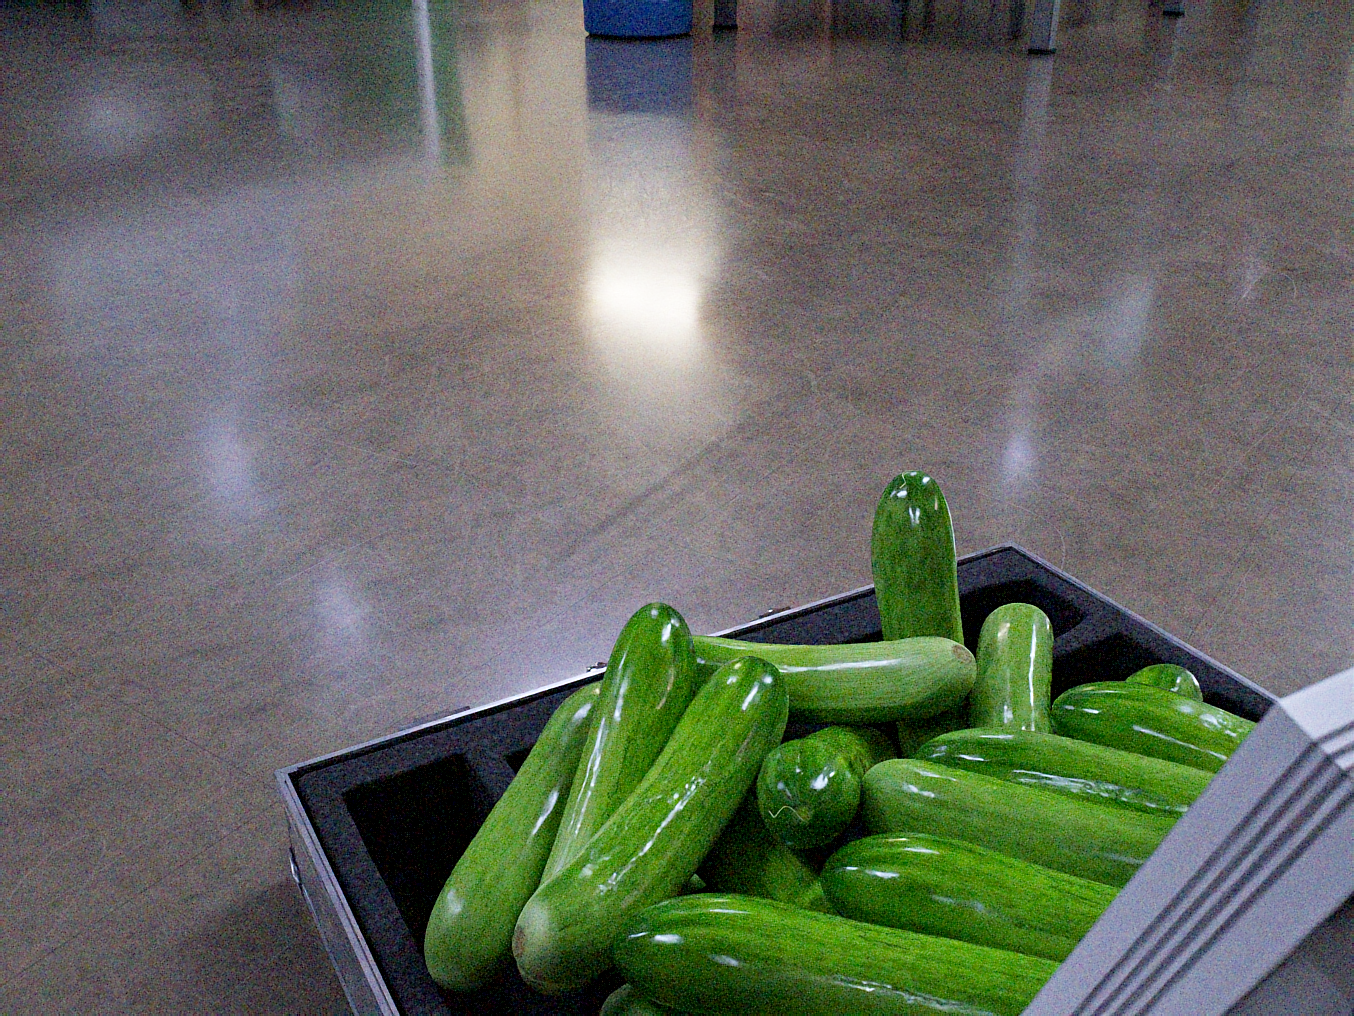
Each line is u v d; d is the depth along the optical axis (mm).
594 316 1223
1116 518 843
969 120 2164
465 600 750
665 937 360
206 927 519
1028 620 559
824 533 825
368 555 799
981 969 345
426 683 674
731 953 353
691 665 477
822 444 952
